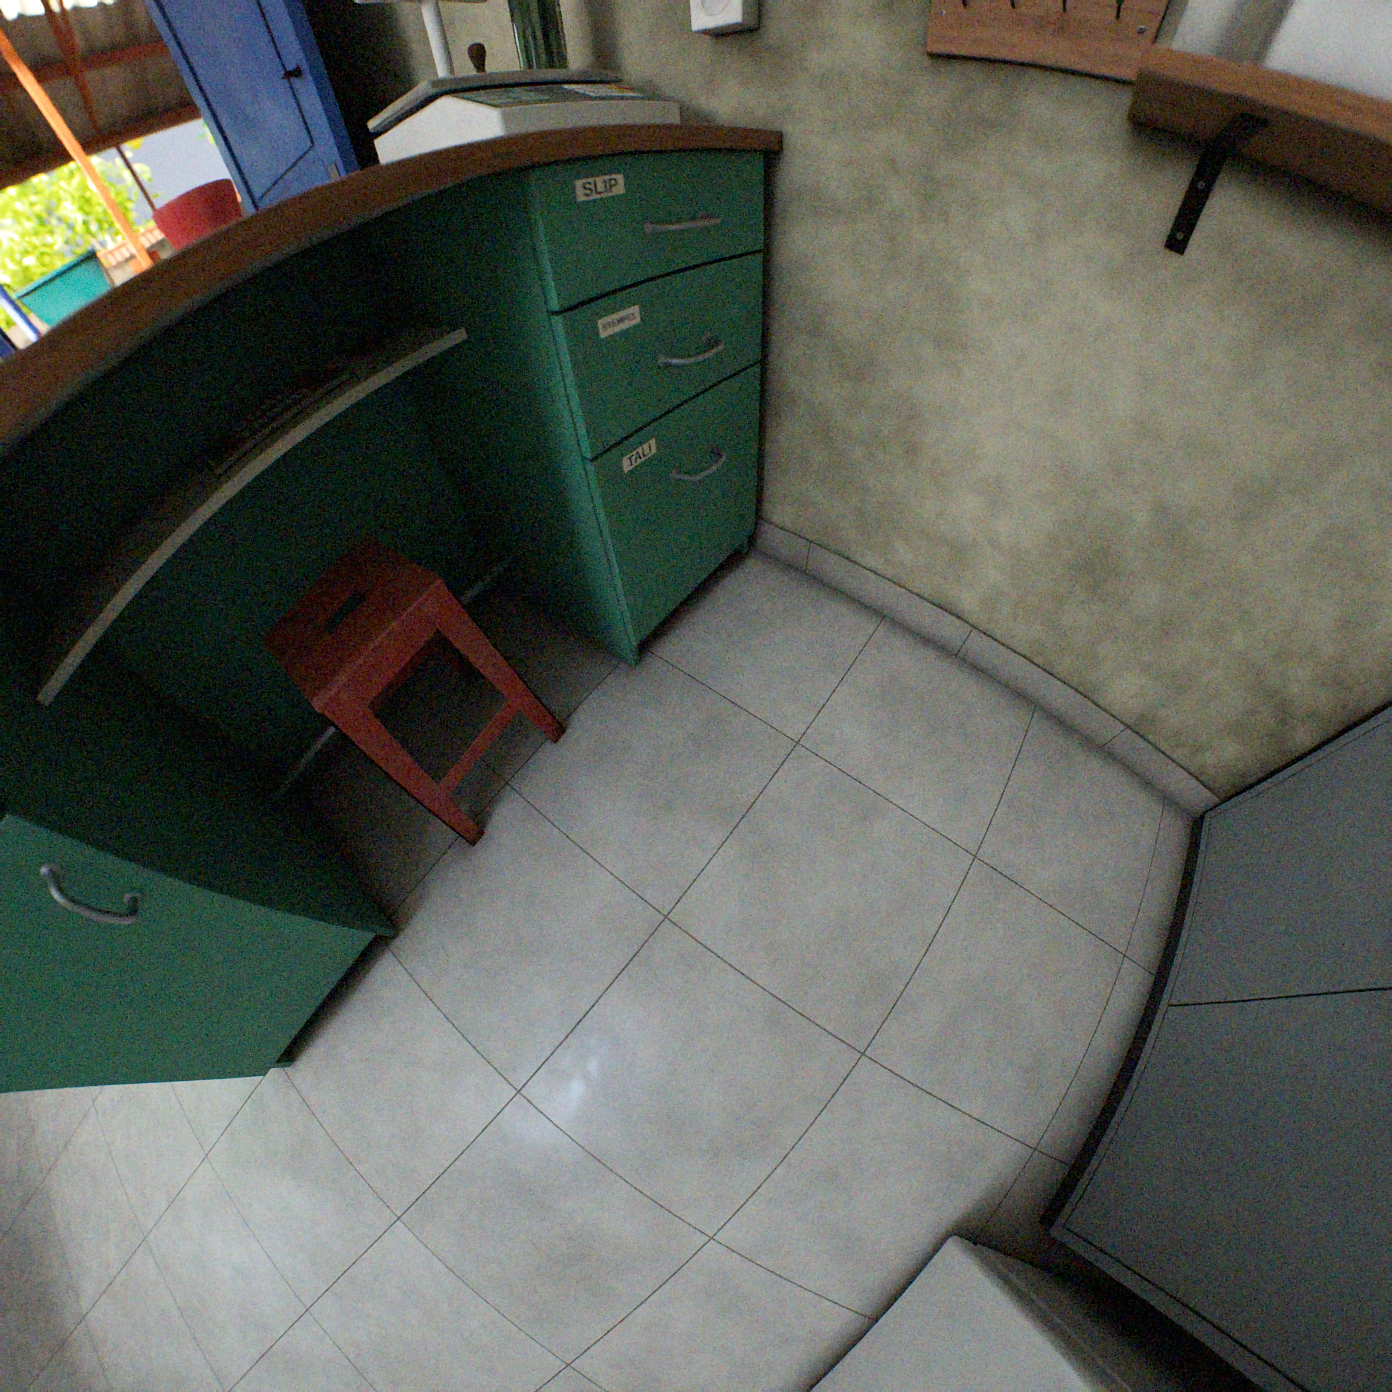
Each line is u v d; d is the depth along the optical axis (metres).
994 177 0.312
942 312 0.511
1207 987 0.478
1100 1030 0.607
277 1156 0.525
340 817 0.889
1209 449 0.379
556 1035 0.691
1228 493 0.394
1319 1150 0.164
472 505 0.928
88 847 0.235
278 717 0.813
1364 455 0.215
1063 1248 0.407
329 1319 0.357
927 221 0.412
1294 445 0.281
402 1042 0.675
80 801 0.251
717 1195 0.552
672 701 0.983
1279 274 0.181
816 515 0.985
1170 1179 0.304
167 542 0.334
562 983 0.734
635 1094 0.642
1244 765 0.606
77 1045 0.229
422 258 0.417
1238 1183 0.219
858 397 0.713
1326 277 0.149
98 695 0.369
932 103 0.271
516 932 0.777
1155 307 0.311
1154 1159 0.352
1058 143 0.235
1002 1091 0.589
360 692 0.530
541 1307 0.433
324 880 0.681
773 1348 0.388
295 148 0.454
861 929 0.754
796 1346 0.387
